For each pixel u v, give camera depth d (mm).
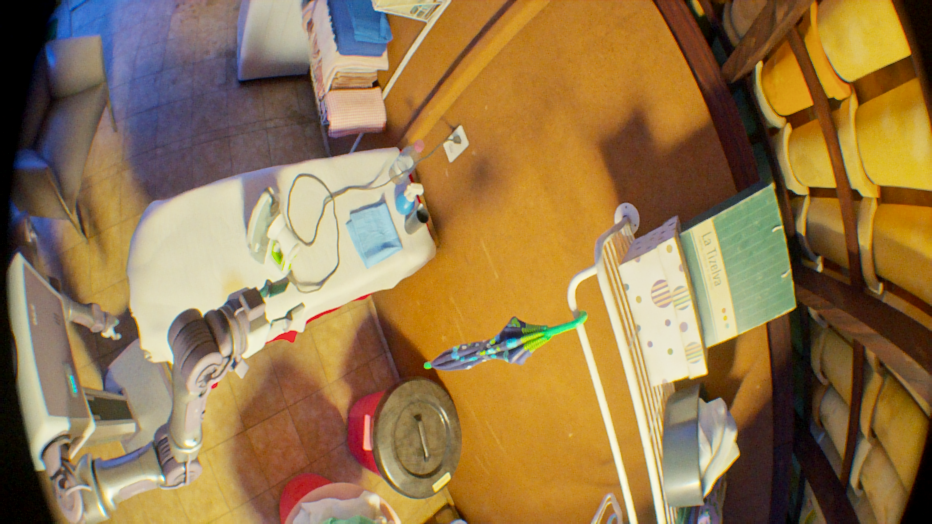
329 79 1204
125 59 806
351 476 1582
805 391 574
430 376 1699
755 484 631
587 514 1165
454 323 1463
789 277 439
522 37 936
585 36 801
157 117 1089
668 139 722
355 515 866
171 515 717
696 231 588
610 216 892
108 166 766
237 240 783
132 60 866
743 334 658
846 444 279
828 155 309
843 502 218
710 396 751
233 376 1270
